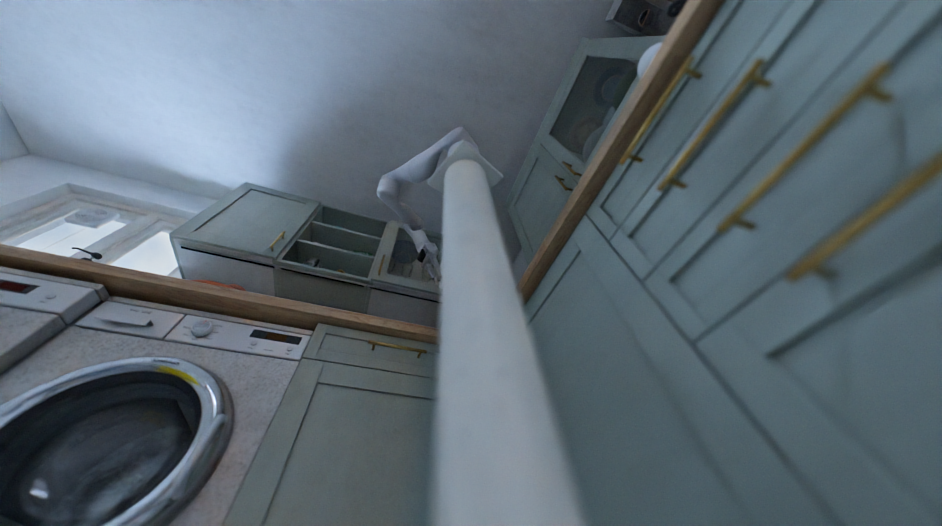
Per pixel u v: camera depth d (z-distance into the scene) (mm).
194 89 1805
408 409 891
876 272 286
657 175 575
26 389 677
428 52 1715
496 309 312
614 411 549
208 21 1612
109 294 926
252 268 1597
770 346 349
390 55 1720
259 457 688
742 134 446
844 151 334
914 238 270
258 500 632
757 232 397
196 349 857
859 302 297
